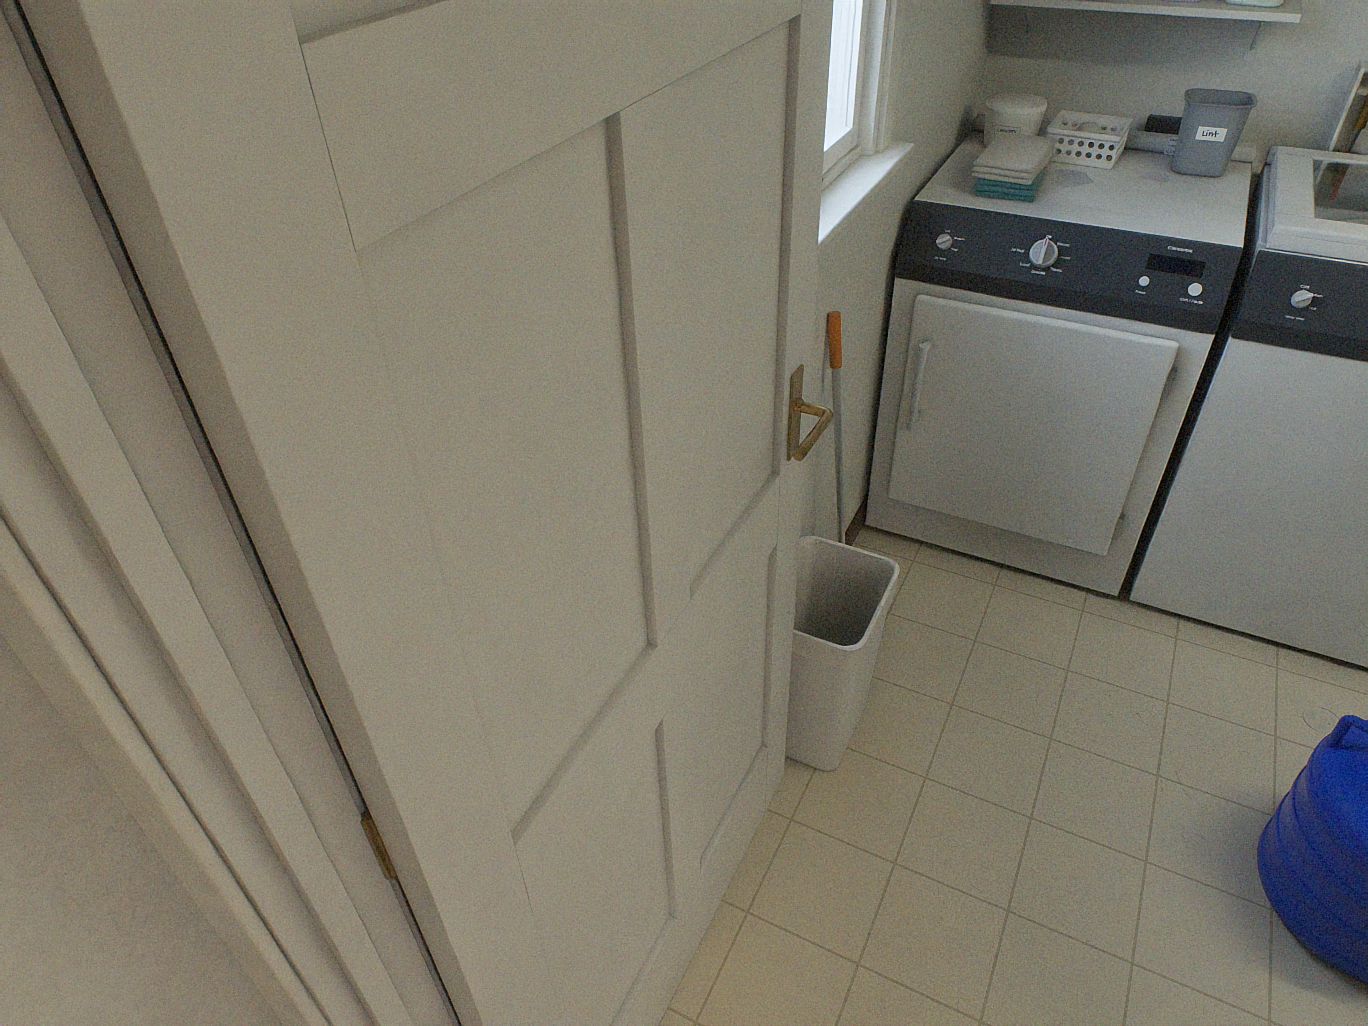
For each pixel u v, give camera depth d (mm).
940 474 2430
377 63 506
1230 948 1732
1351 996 1660
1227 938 1747
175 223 426
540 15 618
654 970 1520
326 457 551
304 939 731
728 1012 1667
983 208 2102
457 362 659
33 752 579
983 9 2368
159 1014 735
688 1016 1664
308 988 761
